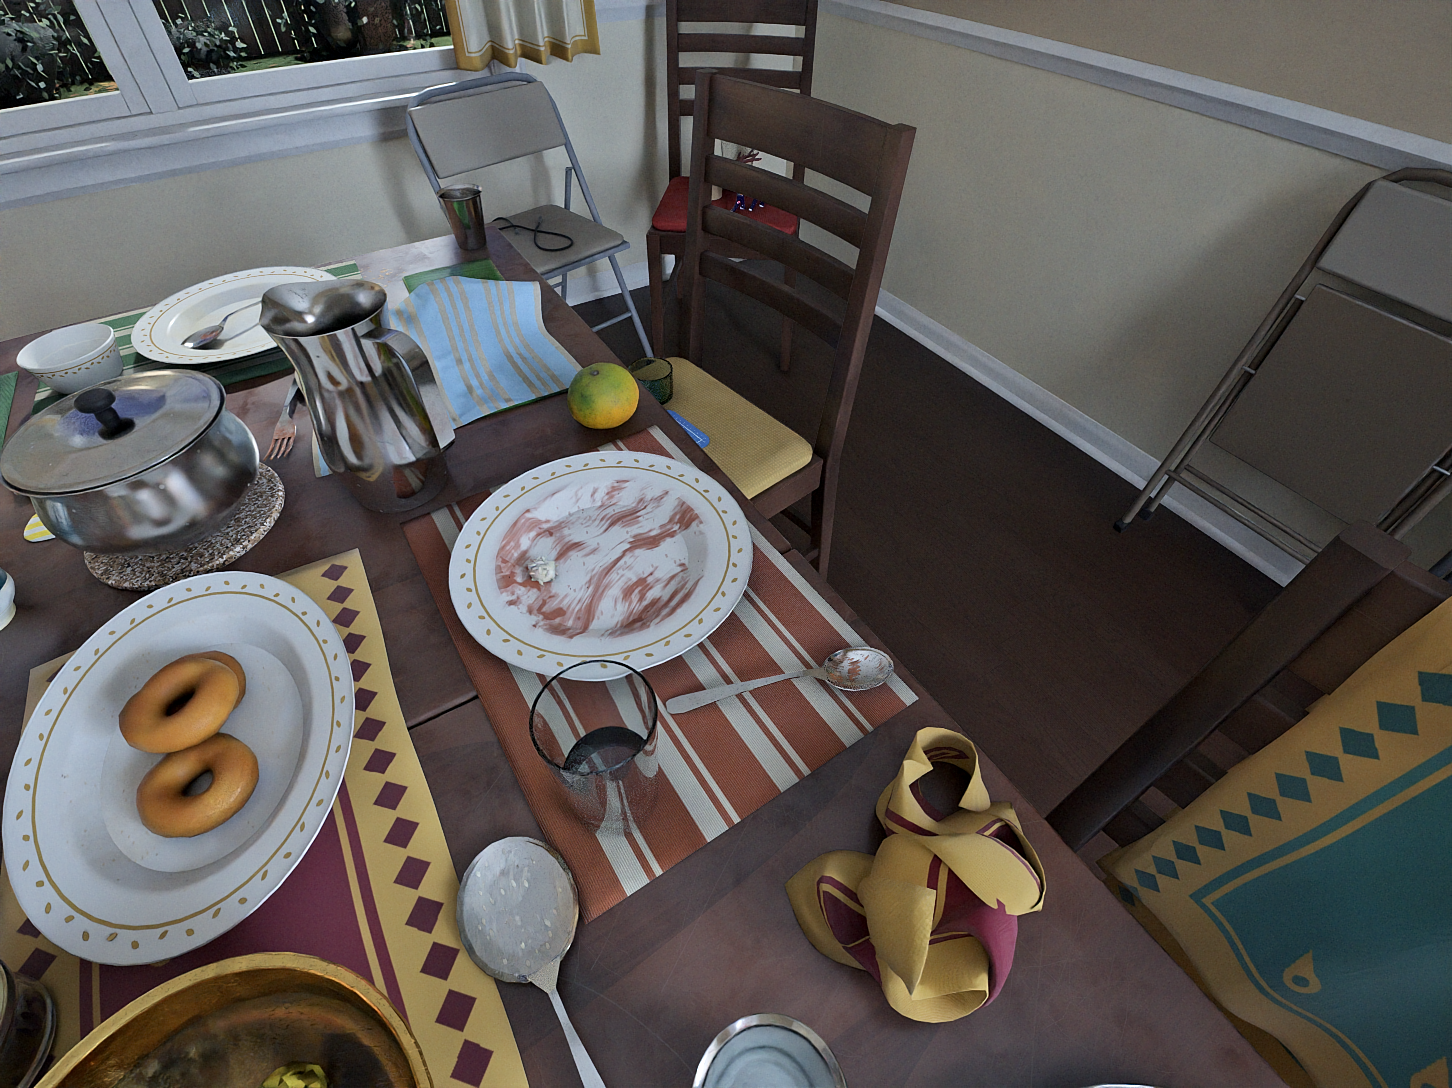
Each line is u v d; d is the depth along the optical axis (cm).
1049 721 134.0
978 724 133.5
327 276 96.3
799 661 54.5
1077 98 159.6
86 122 156.3
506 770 48.0
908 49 194.9
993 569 162.0
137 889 40.0
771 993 38.8
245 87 168.0
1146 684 140.1
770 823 45.7
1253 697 43.3
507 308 86.5
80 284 171.0
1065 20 154.7
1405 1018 40.6
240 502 61.1
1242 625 150.9
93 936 37.5
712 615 54.9
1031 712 135.4
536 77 194.2
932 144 201.0
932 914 35.3
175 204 171.7
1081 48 153.3
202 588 55.7
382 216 200.2
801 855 44.2
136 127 159.8
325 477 69.6
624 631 54.6
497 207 216.5
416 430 61.4
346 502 67.0
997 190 188.4
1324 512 147.7
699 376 134.8
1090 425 190.8
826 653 55.1
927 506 177.0
